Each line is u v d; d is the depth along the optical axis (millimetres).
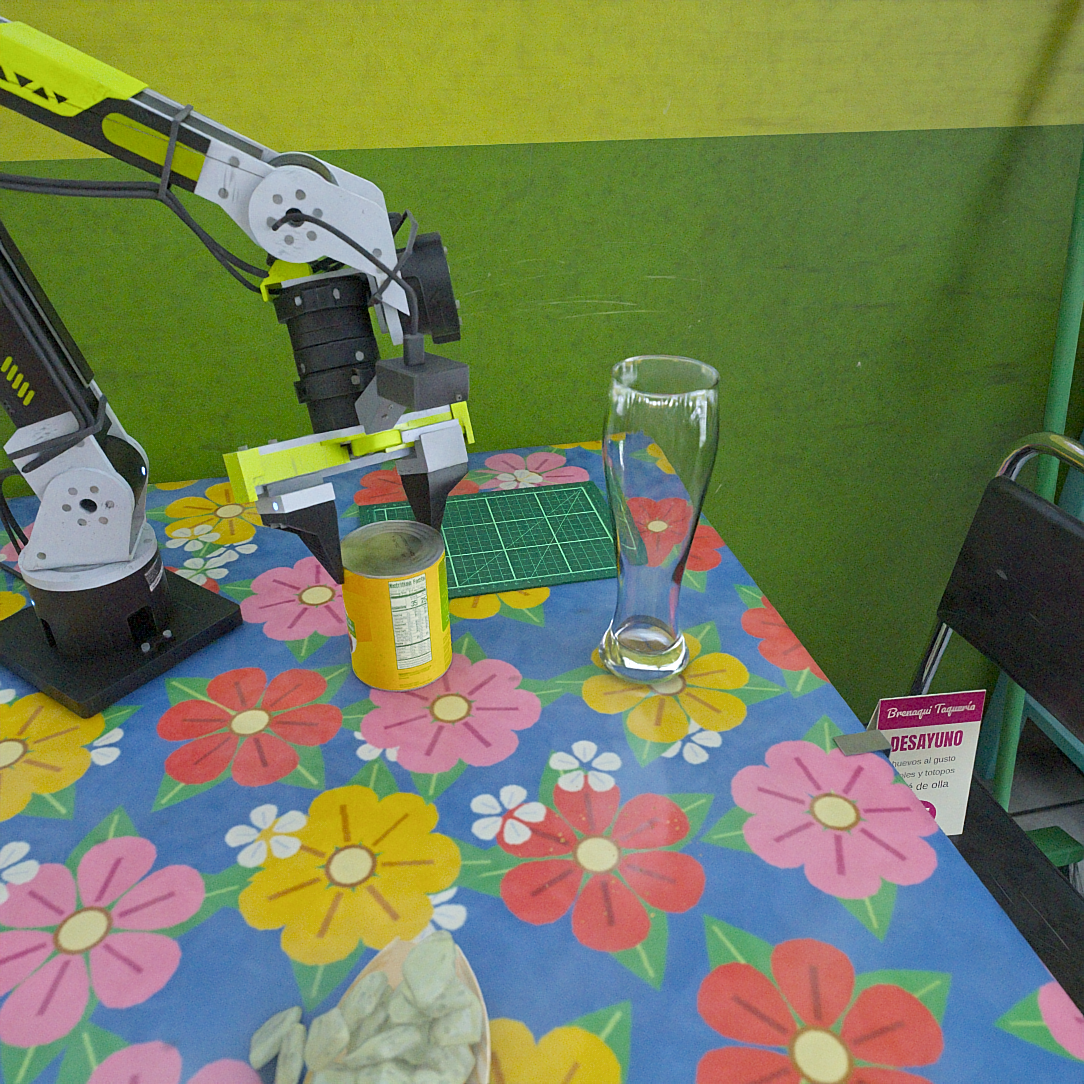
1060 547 813
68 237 894
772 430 1187
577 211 988
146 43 827
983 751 1588
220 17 829
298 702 657
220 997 466
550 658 700
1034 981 473
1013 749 1263
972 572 908
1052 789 1580
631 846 547
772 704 655
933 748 880
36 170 859
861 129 1010
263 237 558
